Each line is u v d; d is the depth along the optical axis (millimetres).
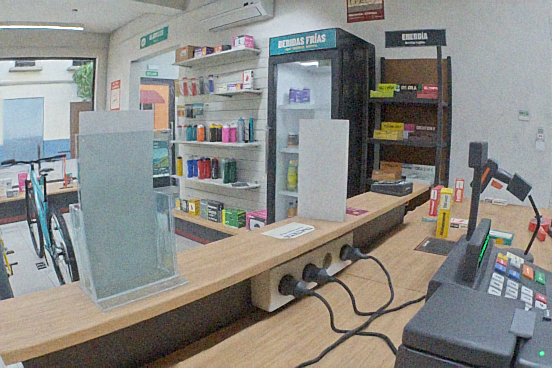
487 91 2085
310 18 2878
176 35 4081
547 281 598
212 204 3595
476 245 512
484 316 346
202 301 526
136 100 5107
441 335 323
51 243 2323
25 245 3125
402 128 2362
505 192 2095
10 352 217
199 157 3983
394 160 2601
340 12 2693
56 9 3585
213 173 3708
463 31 2110
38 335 255
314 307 655
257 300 611
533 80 1854
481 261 578
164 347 469
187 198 4226
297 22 2966
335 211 720
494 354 278
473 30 2061
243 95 3447
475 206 720
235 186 3317
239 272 469
